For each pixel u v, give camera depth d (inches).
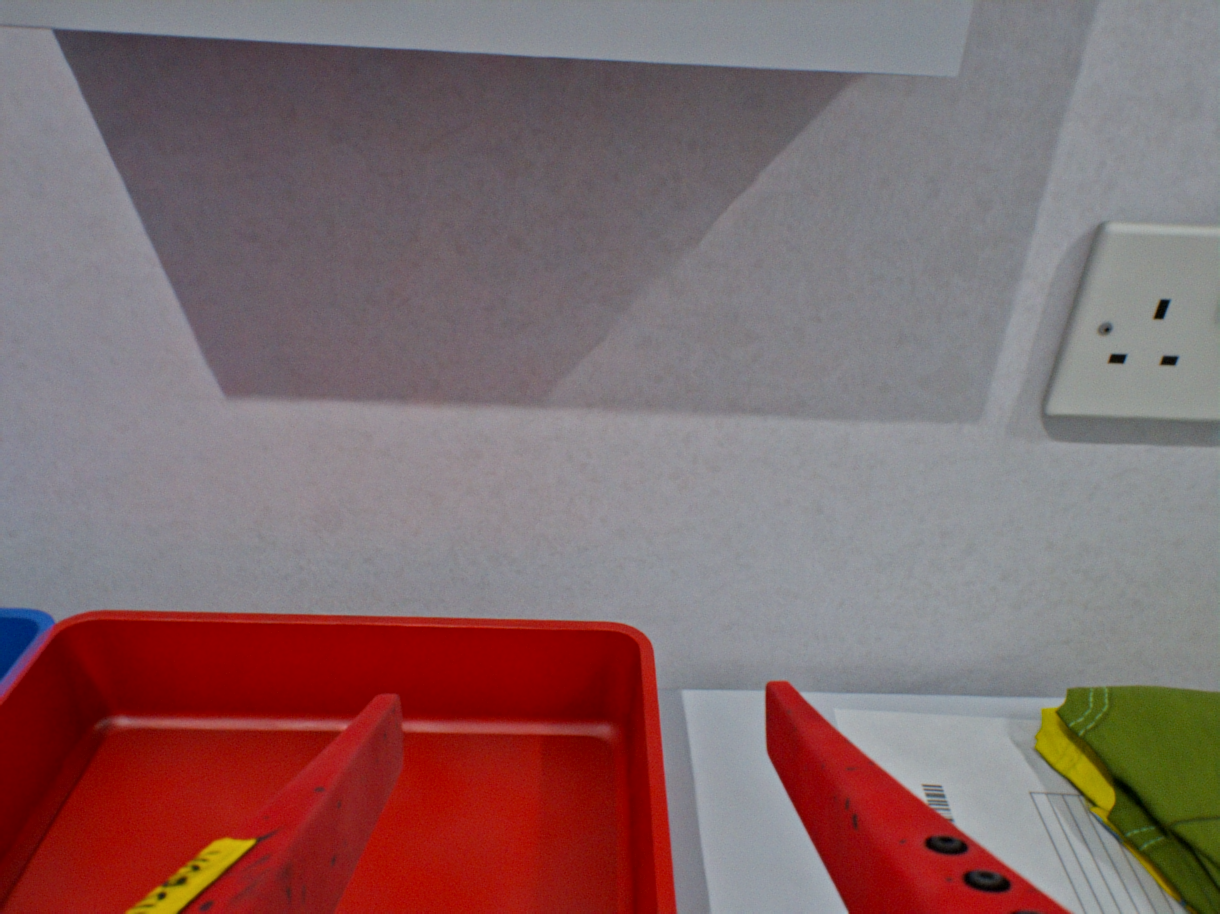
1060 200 14.44
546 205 14.29
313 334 15.26
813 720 4.55
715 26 10.23
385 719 4.84
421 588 17.91
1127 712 16.66
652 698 14.95
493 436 16.28
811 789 4.23
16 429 16.00
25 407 15.80
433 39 10.23
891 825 3.34
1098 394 15.70
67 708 15.94
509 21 10.15
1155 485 17.11
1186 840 14.47
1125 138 14.00
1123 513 17.40
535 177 14.07
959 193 14.34
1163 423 16.46
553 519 17.18
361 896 14.15
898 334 15.49
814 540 17.55
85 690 16.37
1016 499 17.19
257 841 3.34
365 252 14.59
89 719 16.56
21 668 14.86
